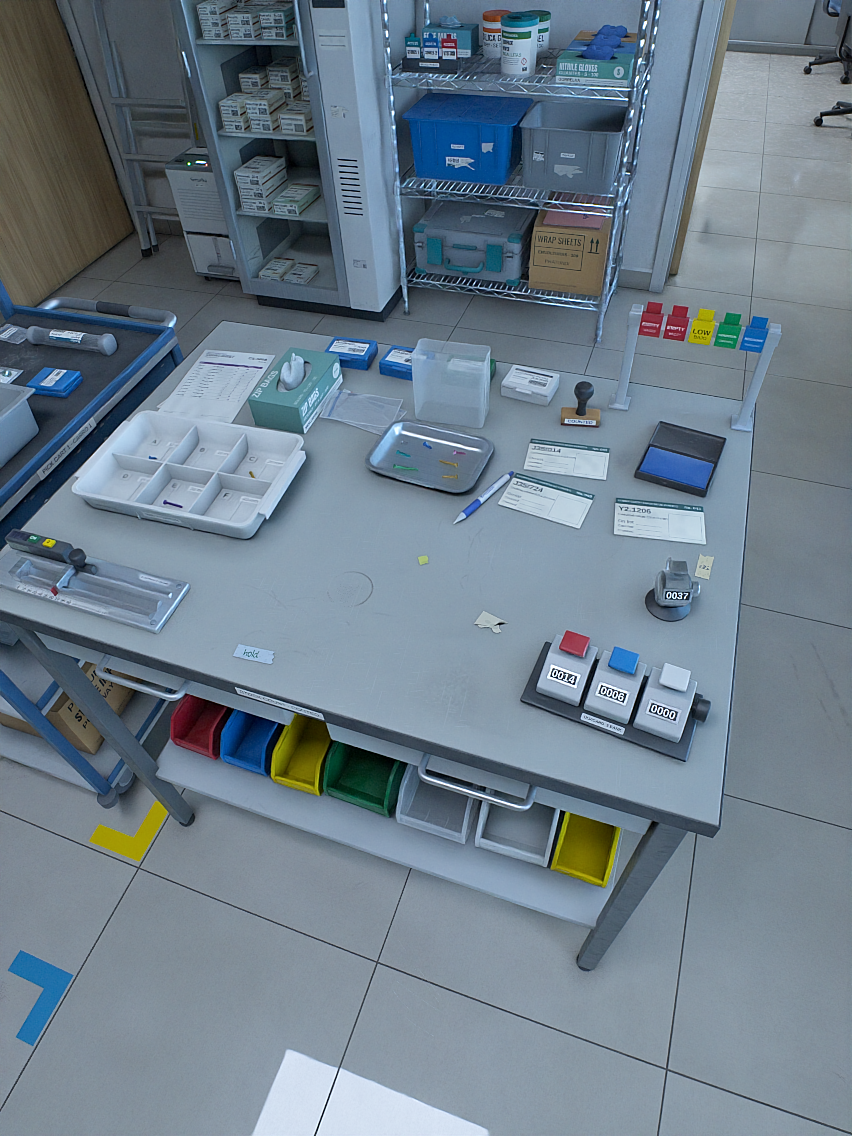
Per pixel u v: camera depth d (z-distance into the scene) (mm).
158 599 950
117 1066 1376
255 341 1376
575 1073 1337
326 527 1036
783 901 1517
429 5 2659
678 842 841
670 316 1037
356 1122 1303
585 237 2687
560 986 1436
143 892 1597
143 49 3139
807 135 4412
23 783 1785
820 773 1700
